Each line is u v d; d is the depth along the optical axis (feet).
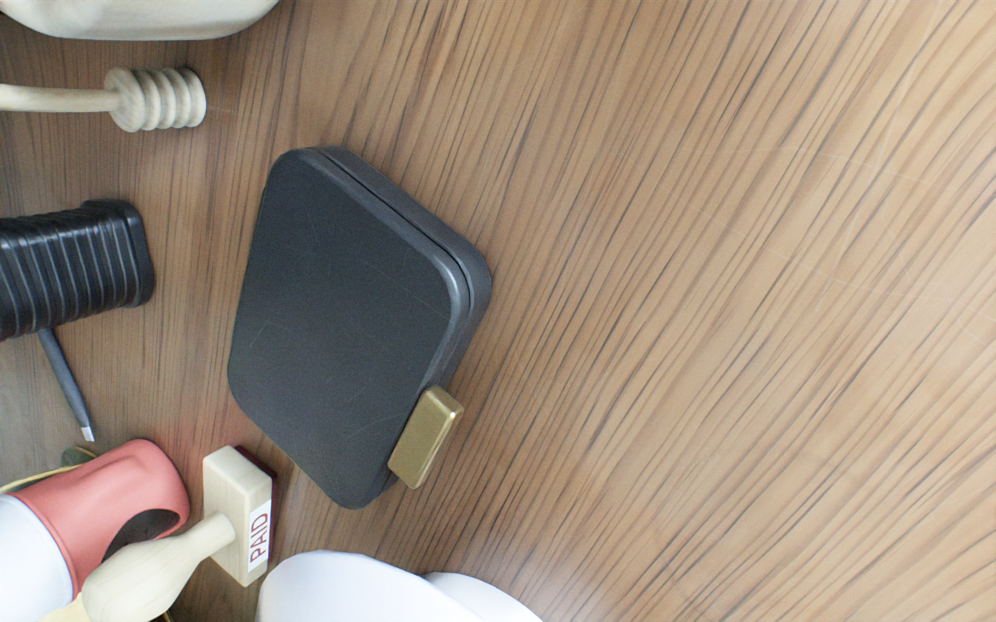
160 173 0.782
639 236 0.476
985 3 0.334
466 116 0.522
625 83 0.445
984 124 0.347
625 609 0.607
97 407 1.128
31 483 1.098
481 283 0.537
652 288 0.485
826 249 0.411
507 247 0.543
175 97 0.655
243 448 0.886
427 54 0.523
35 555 0.845
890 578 0.459
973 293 0.375
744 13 0.392
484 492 0.659
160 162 0.774
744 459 0.491
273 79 0.625
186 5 0.462
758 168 0.417
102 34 0.456
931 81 0.353
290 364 0.655
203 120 0.704
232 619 1.116
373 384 0.596
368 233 0.535
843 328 0.422
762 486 0.490
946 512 0.423
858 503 0.454
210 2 0.475
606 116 0.460
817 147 0.395
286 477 0.854
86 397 1.141
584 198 0.490
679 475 0.527
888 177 0.379
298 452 0.701
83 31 0.443
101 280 0.805
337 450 0.661
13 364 1.284
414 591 0.546
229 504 0.844
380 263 0.539
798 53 0.383
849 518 0.461
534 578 0.661
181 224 0.792
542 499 0.618
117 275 0.822
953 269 0.376
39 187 0.970
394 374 0.576
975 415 0.395
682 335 0.484
